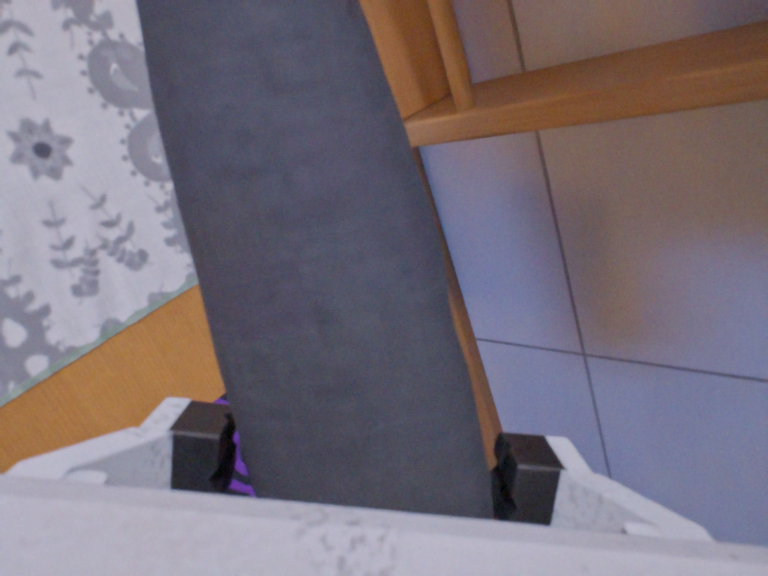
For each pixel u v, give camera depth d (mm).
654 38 243
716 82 176
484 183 334
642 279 302
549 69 267
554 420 398
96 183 272
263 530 65
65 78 261
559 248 325
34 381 257
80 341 271
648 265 296
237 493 338
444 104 271
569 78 233
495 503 120
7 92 245
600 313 330
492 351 402
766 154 239
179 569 58
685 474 351
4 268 247
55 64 257
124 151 281
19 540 59
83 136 267
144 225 290
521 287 356
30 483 69
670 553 70
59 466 86
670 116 254
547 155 300
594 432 380
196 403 116
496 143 316
